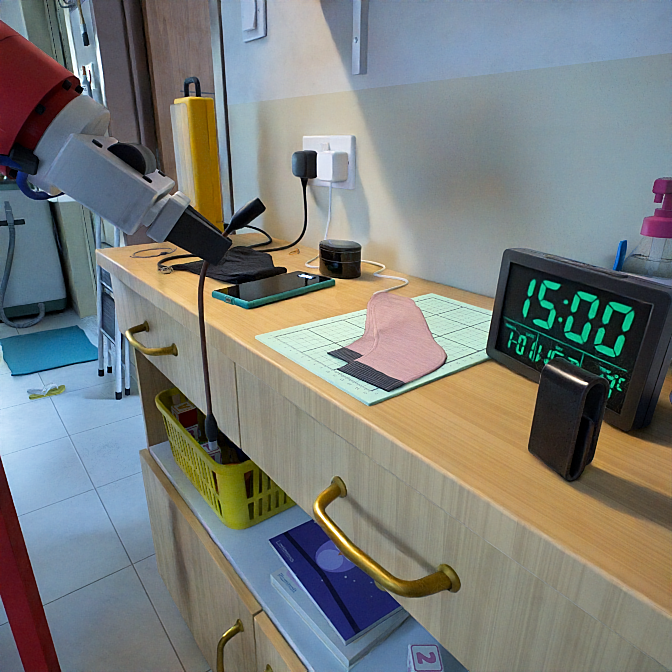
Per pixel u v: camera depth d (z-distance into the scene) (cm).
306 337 51.3
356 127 81.1
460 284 71.1
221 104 113.4
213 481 85.4
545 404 30.3
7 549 76.5
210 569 85.8
